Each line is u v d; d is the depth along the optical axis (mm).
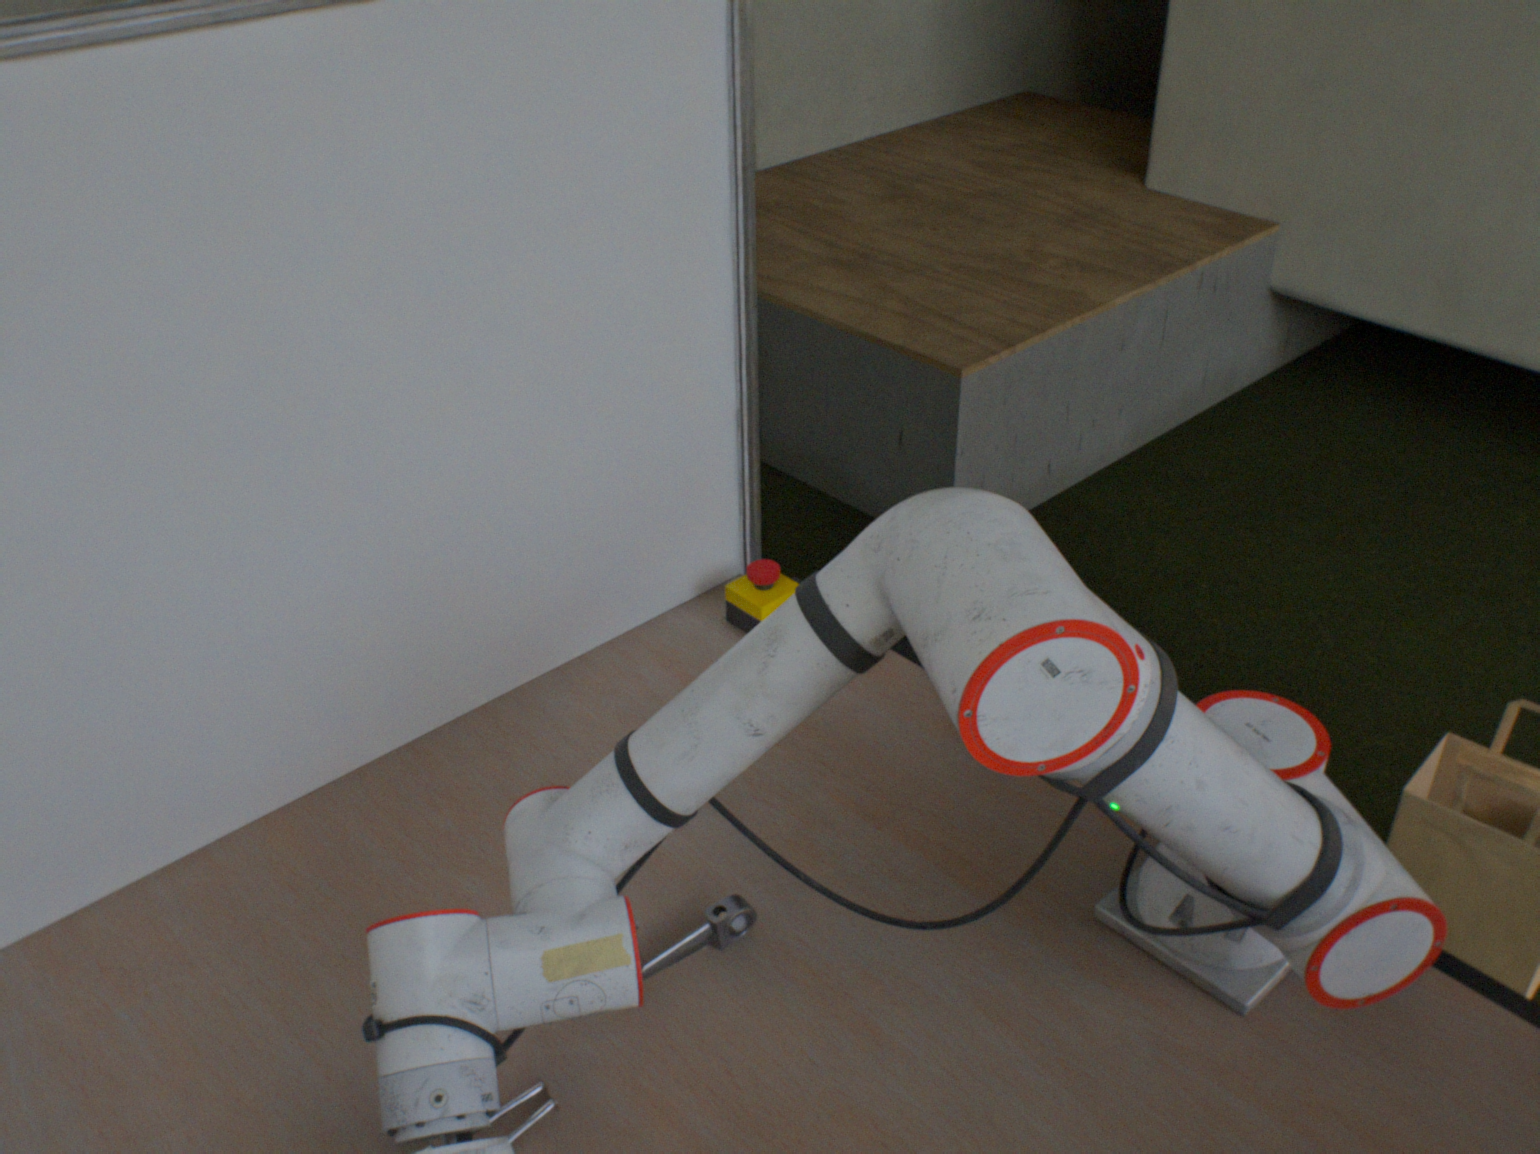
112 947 1316
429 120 1277
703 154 1513
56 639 1231
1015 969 1285
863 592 996
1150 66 5511
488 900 1362
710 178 1533
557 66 1346
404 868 1398
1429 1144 1132
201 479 1264
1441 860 2138
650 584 1727
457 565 1507
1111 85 5381
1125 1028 1229
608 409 1566
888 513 999
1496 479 3634
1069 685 852
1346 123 3607
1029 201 4016
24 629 1208
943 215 3923
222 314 1217
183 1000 1264
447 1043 951
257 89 1160
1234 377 4022
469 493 1479
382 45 1219
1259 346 4054
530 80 1332
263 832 1443
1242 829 985
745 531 1799
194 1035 1232
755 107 4183
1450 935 2181
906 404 3255
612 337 1528
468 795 1487
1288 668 2972
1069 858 1402
